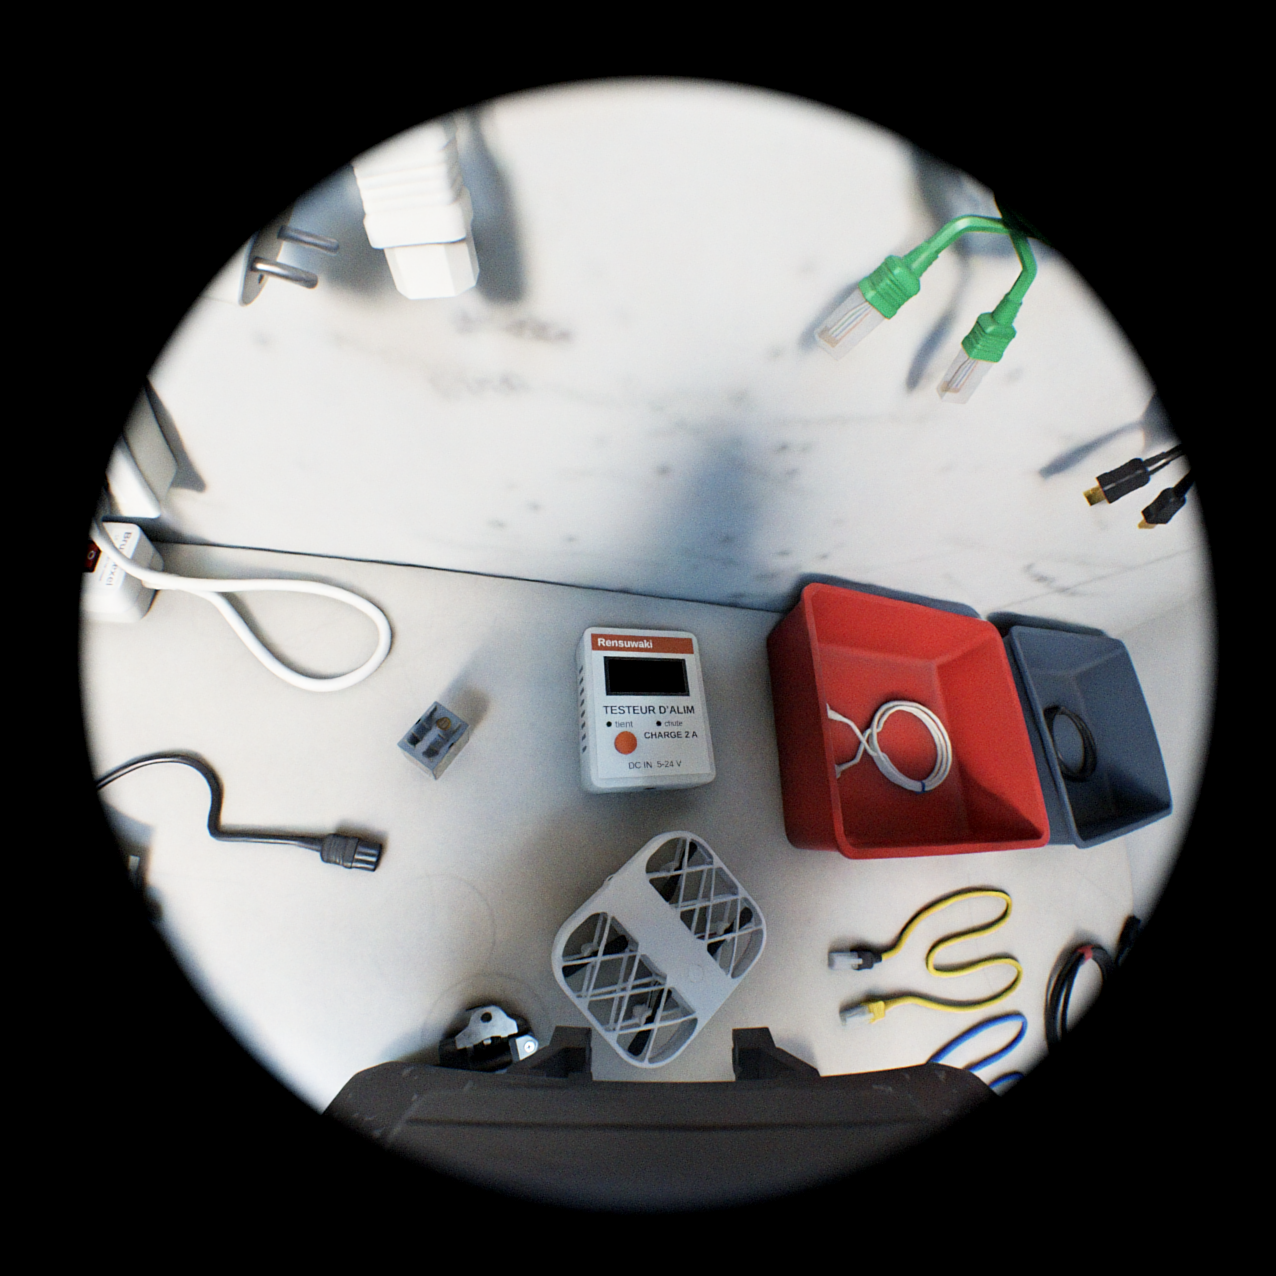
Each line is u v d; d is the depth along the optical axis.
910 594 0.442
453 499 0.301
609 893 0.282
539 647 0.363
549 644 0.367
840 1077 0.138
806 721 0.351
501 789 0.316
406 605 0.343
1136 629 0.530
